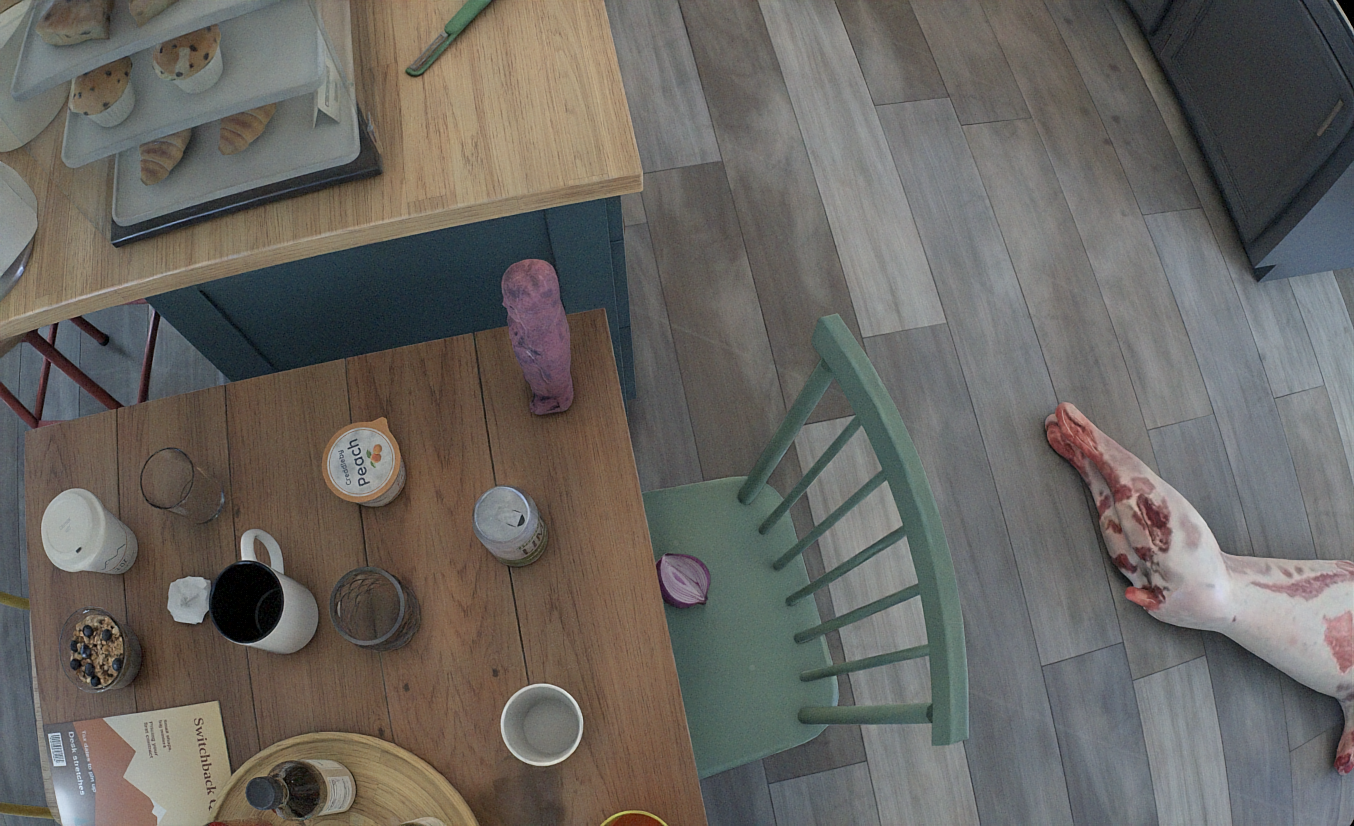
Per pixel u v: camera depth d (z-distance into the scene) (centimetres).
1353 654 158.7
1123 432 191.2
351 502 111.5
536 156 104.4
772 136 211.5
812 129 212.2
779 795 171.0
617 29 220.7
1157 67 220.1
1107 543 180.2
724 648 134.8
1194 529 166.1
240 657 106.0
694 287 200.6
